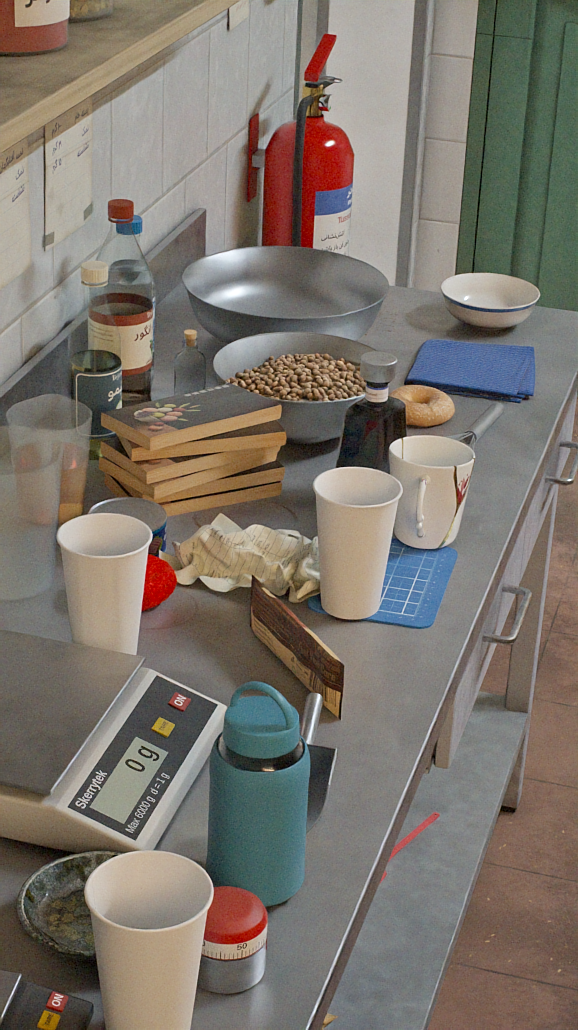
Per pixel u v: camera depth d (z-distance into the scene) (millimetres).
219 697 1779
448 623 1920
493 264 4535
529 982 2714
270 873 1486
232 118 2939
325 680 1750
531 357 2541
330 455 2263
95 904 1326
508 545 2084
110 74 1680
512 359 2526
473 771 2834
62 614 1904
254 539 1988
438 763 2020
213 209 2923
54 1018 1357
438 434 2330
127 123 2489
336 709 1754
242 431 2109
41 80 1598
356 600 1900
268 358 2377
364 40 4284
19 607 1913
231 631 1888
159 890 1356
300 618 1917
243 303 2639
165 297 2713
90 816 1536
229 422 2104
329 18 4285
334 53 4318
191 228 2772
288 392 2269
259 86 3053
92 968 1434
